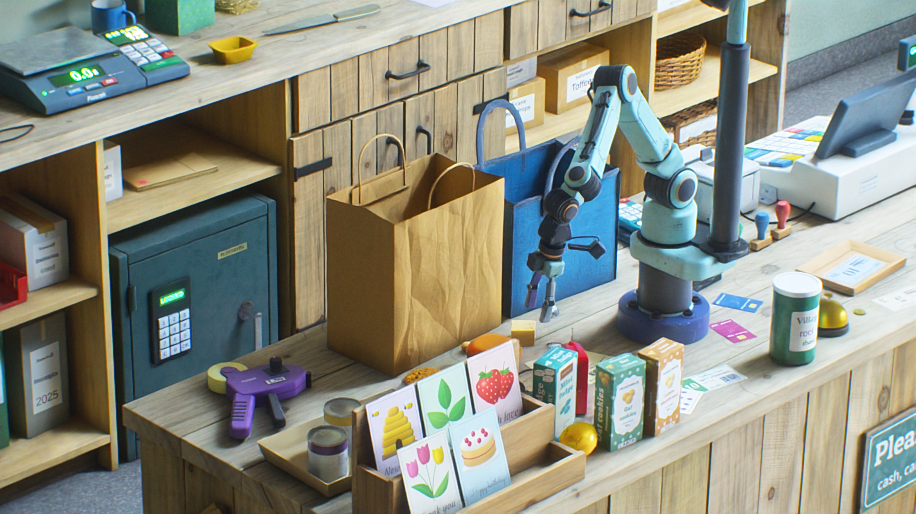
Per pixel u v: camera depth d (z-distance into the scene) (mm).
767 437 4724
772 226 5289
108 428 6153
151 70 5985
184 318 6194
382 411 4169
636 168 7330
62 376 6148
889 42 8813
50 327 6072
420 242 4607
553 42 6820
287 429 4422
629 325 4810
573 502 4320
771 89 7673
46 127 5761
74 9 6284
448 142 6649
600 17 6925
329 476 4308
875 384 4930
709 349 4790
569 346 4546
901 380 4997
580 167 4393
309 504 4268
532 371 4702
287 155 6282
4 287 5977
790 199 5370
